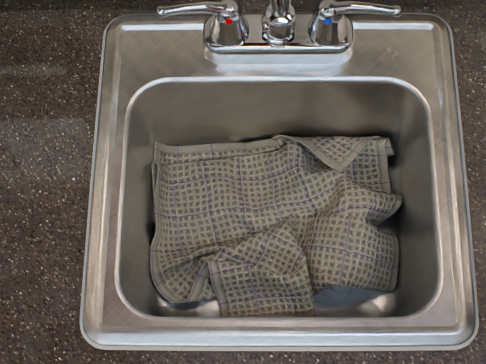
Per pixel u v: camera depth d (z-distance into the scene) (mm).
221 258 966
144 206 948
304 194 978
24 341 817
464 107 899
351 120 986
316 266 933
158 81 916
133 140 912
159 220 972
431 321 812
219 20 864
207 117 983
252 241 967
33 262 846
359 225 932
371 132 1010
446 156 873
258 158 1022
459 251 833
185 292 975
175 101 952
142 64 924
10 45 940
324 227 946
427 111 896
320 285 928
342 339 806
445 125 884
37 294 834
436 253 840
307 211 991
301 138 1003
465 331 805
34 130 900
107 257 844
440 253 838
